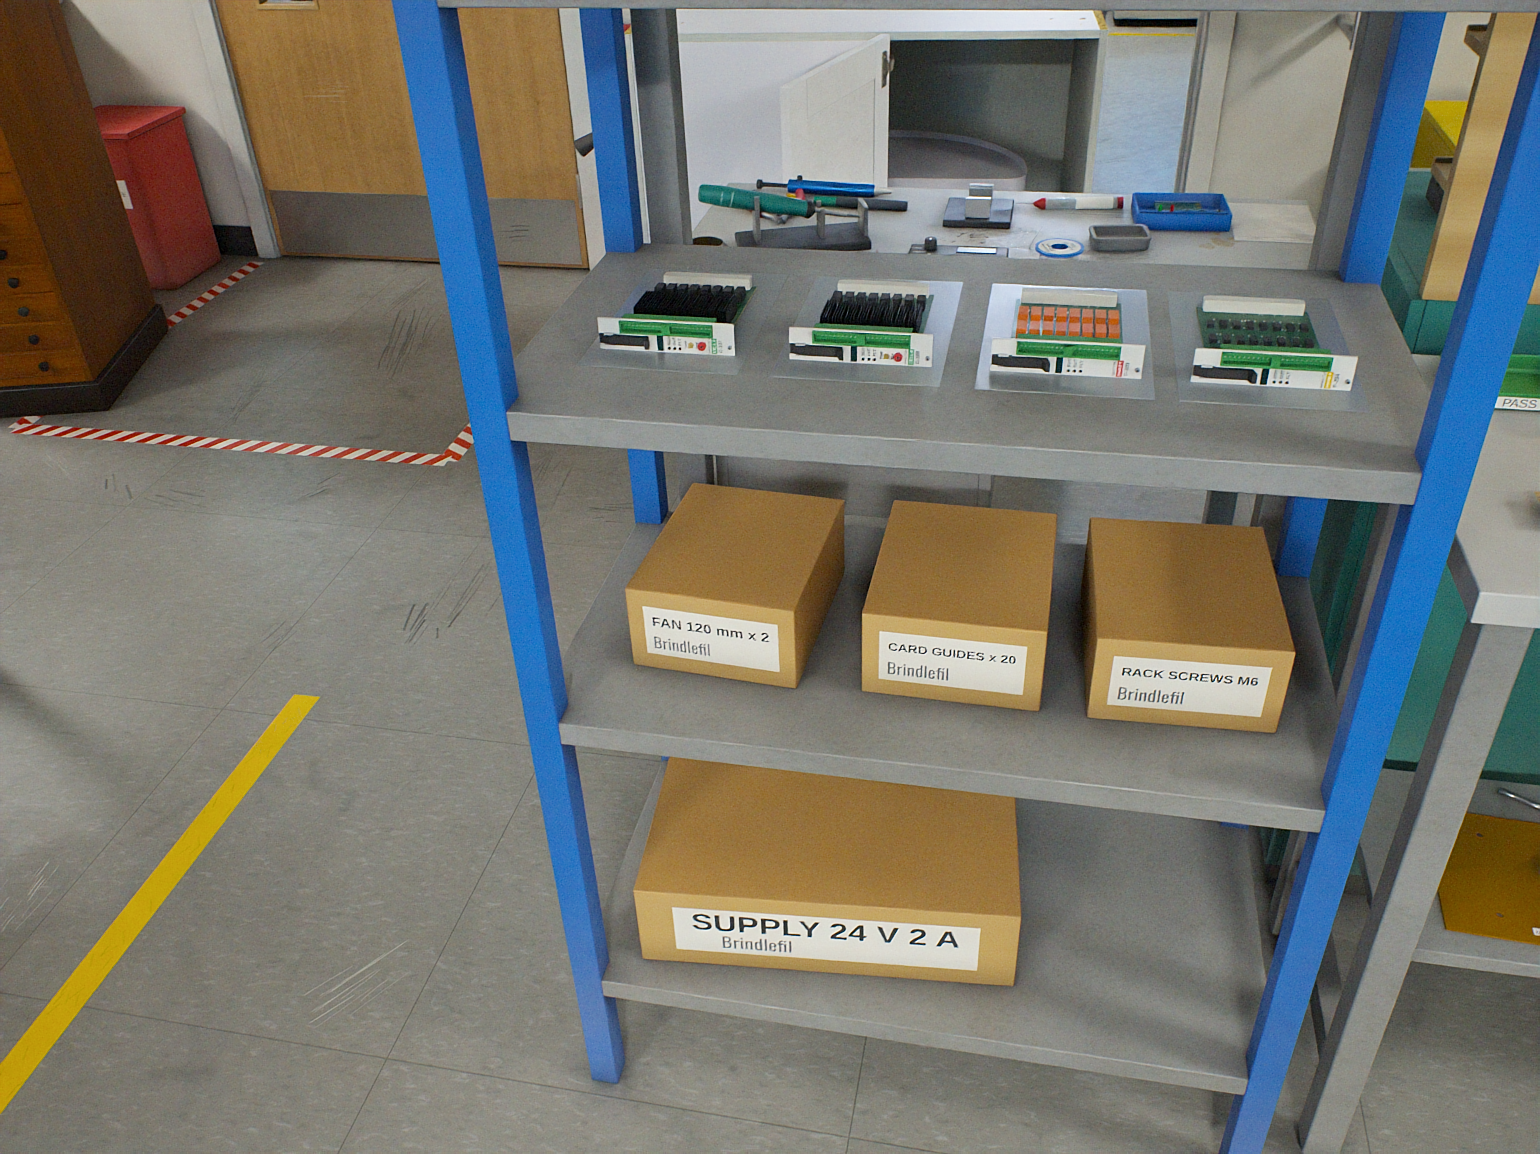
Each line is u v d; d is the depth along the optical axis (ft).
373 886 6.316
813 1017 4.854
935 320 4.033
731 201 5.375
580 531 8.962
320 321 12.232
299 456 10.014
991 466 3.397
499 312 3.513
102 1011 5.758
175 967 5.947
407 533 9.020
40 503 9.548
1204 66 10.811
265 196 13.376
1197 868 5.367
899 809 5.161
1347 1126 4.818
